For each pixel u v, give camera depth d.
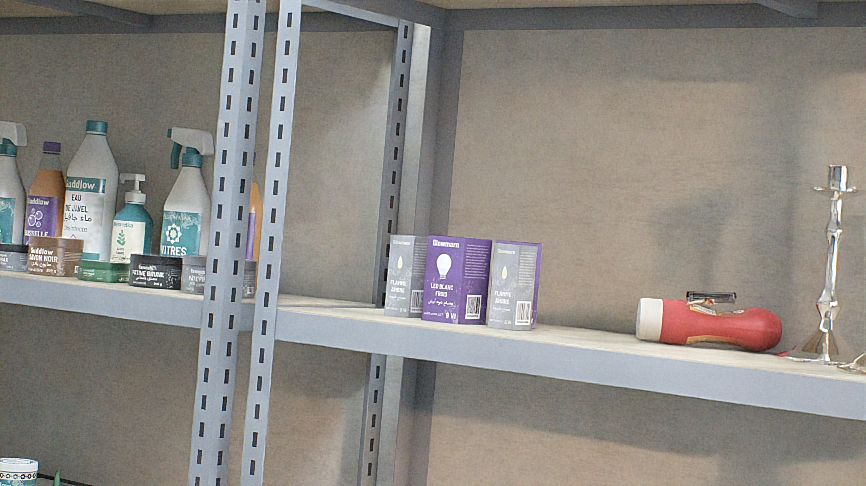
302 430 2.680
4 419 3.116
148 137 2.924
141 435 2.898
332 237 2.662
